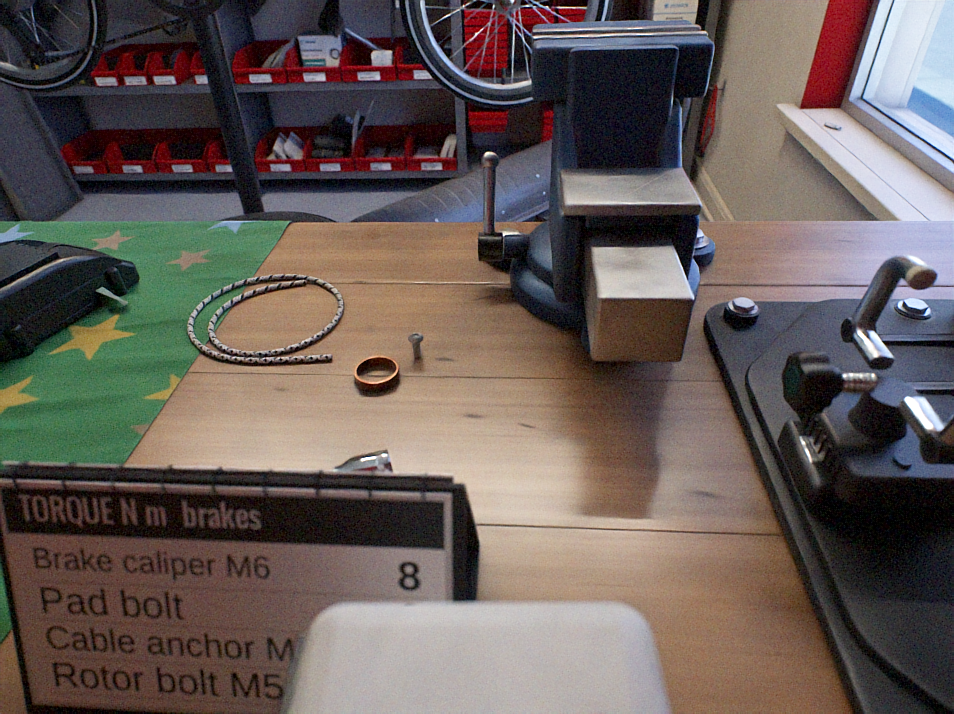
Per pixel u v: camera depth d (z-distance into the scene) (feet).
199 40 5.513
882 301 0.818
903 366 1.058
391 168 8.742
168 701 0.678
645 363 1.164
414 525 0.610
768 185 6.226
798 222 1.594
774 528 0.866
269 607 0.642
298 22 8.743
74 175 9.160
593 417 1.054
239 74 8.117
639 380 1.127
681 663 0.724
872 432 0.787
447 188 5.057
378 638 0.394
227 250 1.582
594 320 0.941
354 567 0.625
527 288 1.305
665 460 0.972
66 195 9.093
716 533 0.864
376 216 4.702
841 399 0.846
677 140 1.173
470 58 7.791
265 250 1.575
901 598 0.728
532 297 1.289
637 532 0.869
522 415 1.065
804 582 0.790
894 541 0.789
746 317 1.187
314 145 9.134
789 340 1.127
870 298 0.821
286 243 1.607
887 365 0.801
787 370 0.792
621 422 1.042
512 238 1.344
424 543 0.613
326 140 8.896
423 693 0.366
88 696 0.685
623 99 1.170
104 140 9.807
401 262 1.505
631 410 1.064
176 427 1.073
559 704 0.359
